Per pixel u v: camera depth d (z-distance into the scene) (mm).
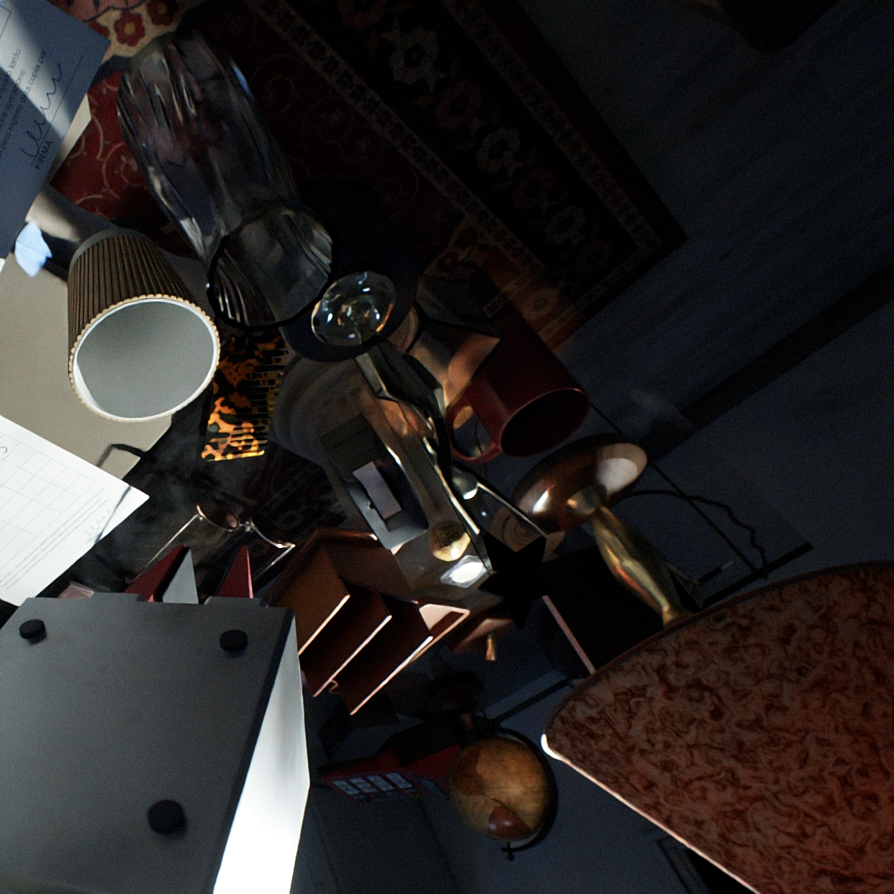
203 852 119
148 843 123
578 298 1718
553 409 713
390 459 769
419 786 1468
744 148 1516
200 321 533
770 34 850
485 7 1218
